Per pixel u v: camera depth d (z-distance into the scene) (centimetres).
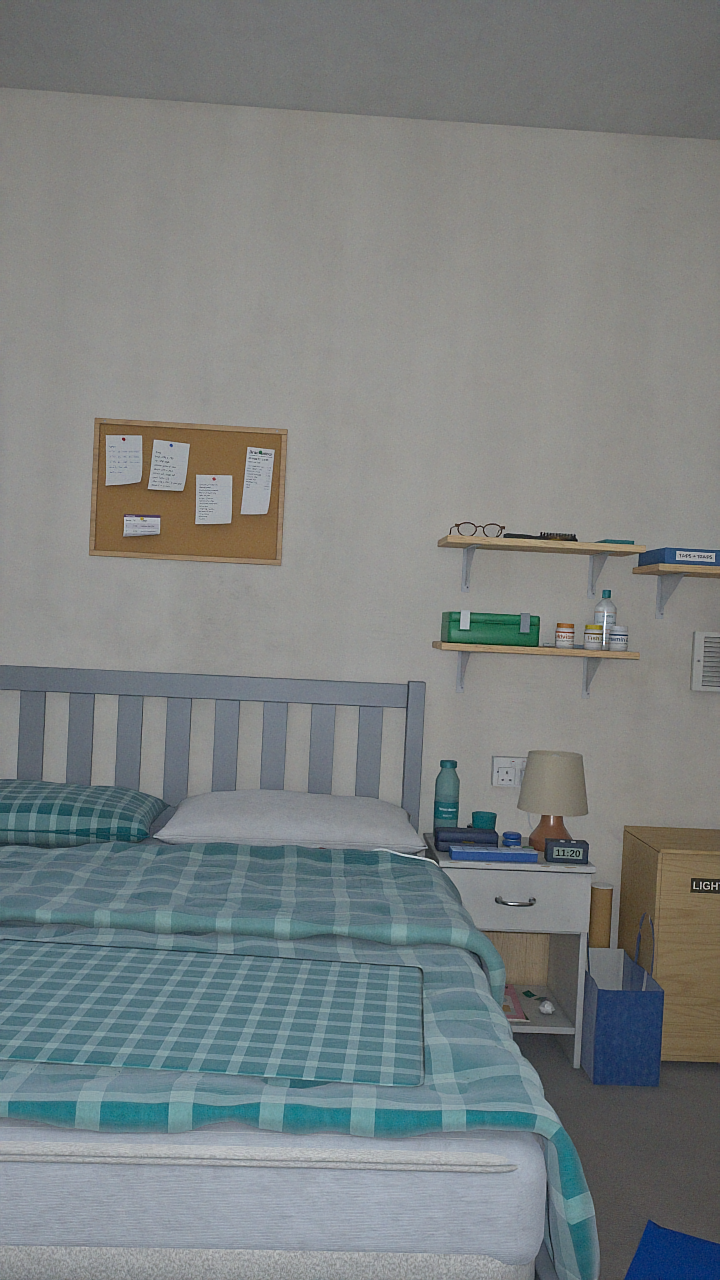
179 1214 127.6
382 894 231.7
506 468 324.8
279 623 322.8
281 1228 128.2
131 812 277.4
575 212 323.8
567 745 327.9
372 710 319.7
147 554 318.8
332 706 319.1
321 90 306.6
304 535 322.4
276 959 187.6
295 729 323.8
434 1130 131.6
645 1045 283.3
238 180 318.8
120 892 222.2
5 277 316.3
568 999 301.5
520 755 327.3
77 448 318.6
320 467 322.1
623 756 328.8
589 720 328.0
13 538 318.4
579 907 290.1
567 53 280.9
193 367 319.6
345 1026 158.1
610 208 324.2
